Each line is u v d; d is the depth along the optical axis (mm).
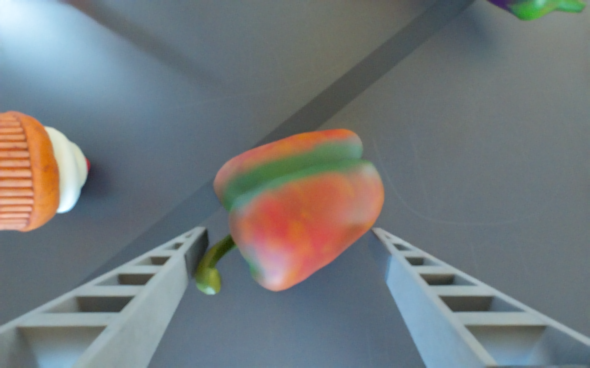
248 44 193
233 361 143
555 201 155
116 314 56
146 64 194
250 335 146
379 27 191
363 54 186
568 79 173
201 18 201
